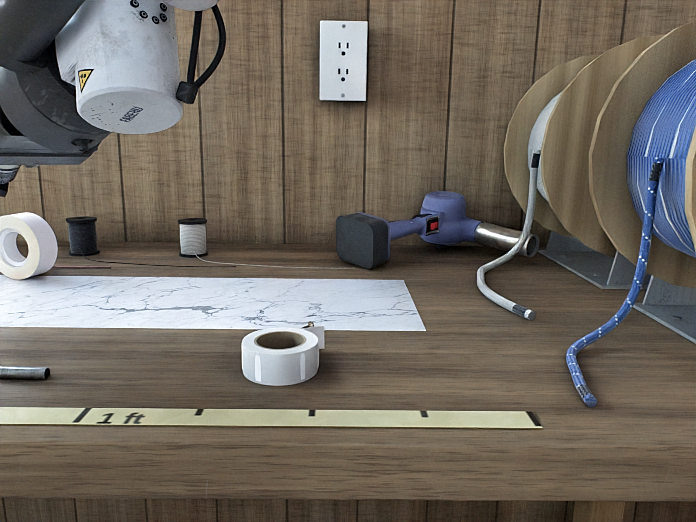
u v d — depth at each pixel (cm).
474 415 37.3
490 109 93.5
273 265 79.9
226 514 110.2
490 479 34.5
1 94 41.3
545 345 50.5
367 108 93.2
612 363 46.7
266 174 95.4
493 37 90.9
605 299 65.4
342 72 87.6
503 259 78.8
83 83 33.7
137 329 53.0
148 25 34.8
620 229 57.3
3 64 36.7
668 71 53.9
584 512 98.2
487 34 90.8
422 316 58.2
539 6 90.0
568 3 89.9
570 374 44.4
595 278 73.7
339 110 93.2
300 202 96.6
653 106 52.8
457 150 94.9
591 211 70.8
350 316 57.6
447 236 88.7
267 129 93.8
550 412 38.2
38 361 45.3
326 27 86.1
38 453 33.8
